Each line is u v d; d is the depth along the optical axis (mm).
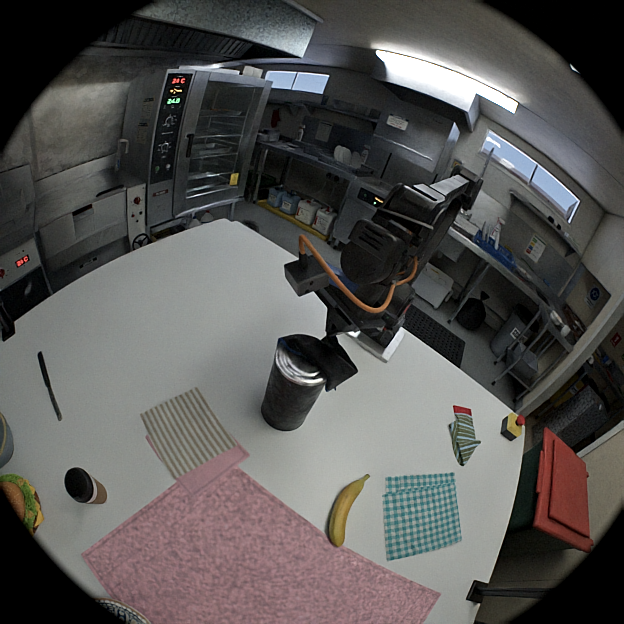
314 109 2892
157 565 232
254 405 564
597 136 538
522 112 1049
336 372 438
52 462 259
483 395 784
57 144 779
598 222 1457
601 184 954
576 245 1693
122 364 510
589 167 921
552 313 1654
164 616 155
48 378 373
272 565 314
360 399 655
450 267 3031
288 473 474
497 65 650
